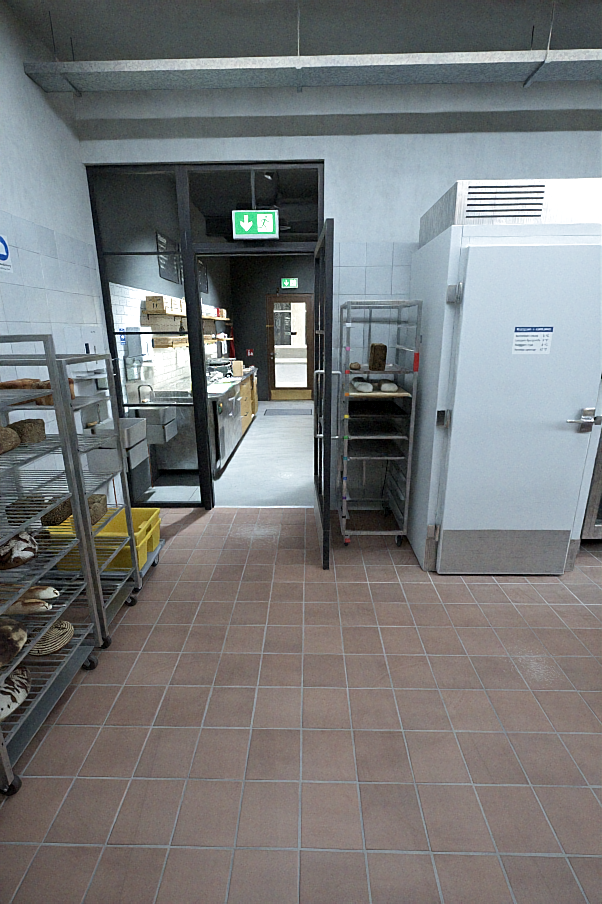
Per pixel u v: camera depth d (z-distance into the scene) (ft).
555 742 5.387
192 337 11.070
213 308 22.033
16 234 7.757
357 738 5.462
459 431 8.122
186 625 7.575
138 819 4.577
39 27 8.102
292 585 8.732
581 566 9.350
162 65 7.904
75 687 6.277
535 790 4.831
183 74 8.070
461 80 8.340
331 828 4.481
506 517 8.598
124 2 7.502
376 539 10.615
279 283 28.939
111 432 10.010
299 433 21.431
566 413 7.978
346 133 9.715
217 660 6.771
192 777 5.004
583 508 8.722
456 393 7.921
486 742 5.394
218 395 14.351
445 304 7.681
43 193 8.548
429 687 6.232
